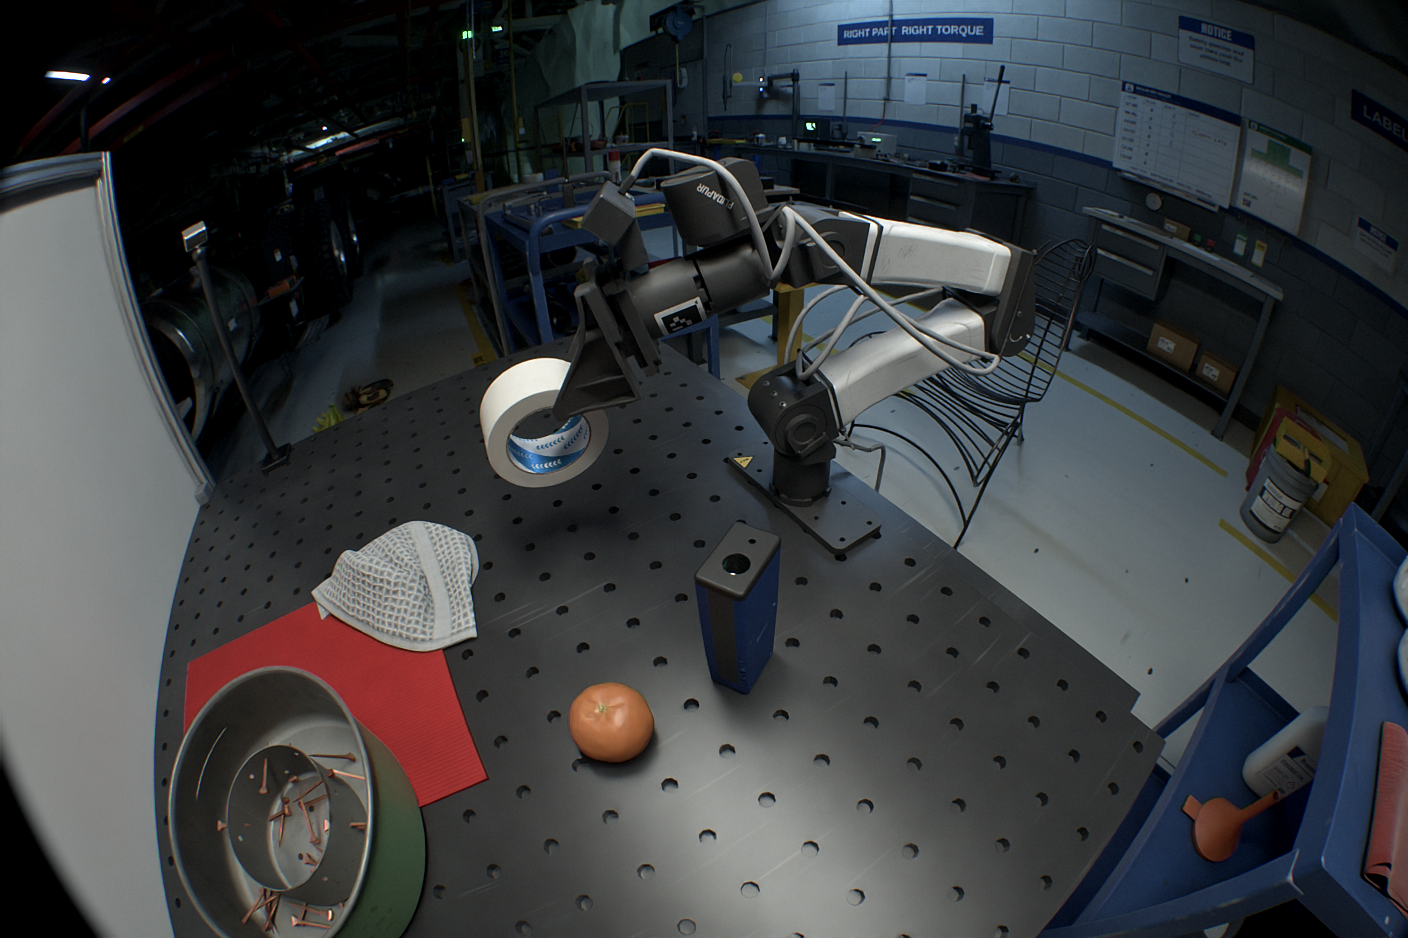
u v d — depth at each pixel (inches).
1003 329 19.30
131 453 13.50
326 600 16.37
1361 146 30.17
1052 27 80.07
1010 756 13.13
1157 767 27.38
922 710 14.80
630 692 13.62
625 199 13.76
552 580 19.09
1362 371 50.96
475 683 15.16
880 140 136.24
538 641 16.80
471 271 105.31
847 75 140.62
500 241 98.59
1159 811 15.53
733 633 13.10
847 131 153.42
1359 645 7.44
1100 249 88.56
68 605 5.70
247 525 20.26
